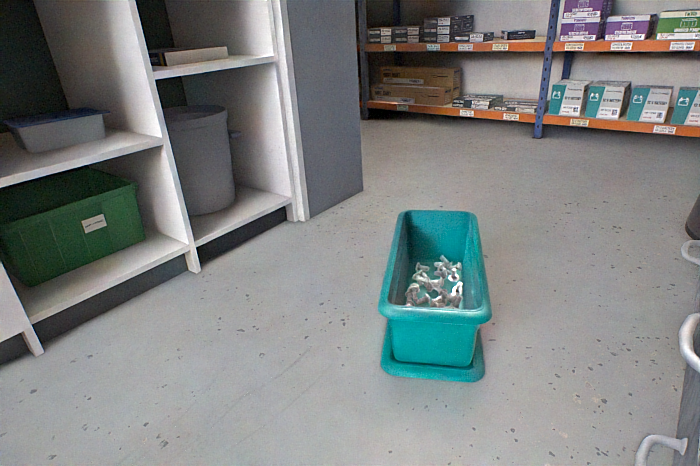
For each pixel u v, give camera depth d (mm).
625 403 823
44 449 801
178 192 1226
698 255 1276
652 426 776
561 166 2033
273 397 882
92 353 1033
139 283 1240
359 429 803
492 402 842
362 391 884
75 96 1375
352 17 1578
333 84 1582
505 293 1159
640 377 878
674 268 1222
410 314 841
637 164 2002
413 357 920
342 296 1187
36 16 1314
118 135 1201
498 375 903
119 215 1248
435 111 2794
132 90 1150
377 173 2085
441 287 1184
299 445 780
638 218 1511
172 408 871
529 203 1675
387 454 755
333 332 1054
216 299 1207
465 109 2668
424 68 2893
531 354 952
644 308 1072
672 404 816
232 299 1202
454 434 783
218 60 1313
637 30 2052
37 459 783
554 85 2353
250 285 1261
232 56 1434
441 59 3104
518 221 1540
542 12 2616
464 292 1148
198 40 1569
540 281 1200
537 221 1532
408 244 1299
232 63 1266
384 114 3291
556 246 1368
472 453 748
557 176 1919
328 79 1555
